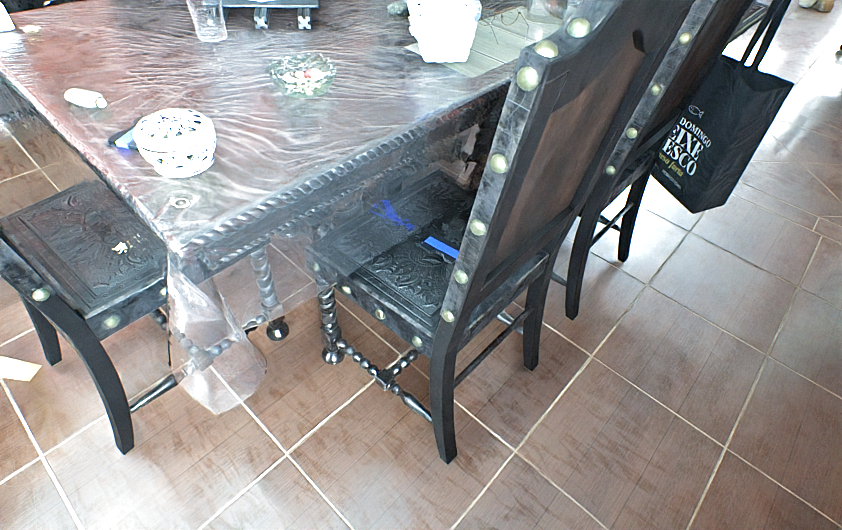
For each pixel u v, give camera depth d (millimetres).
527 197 752
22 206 1787
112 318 949
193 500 1121
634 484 1216
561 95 544
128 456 1181
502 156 575
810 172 2339
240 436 1236
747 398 1417
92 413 1251
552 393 1387
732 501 1202
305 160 799
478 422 1309
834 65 3368
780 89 1167
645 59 767
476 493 1176
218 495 1133
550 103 534
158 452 1193
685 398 1402
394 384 1233
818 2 4435
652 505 1183
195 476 1159
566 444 1280
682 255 1845
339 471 1192
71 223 1075
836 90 3061
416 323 958
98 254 1015
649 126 1123
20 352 1361
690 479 1234
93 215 1098
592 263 1779
